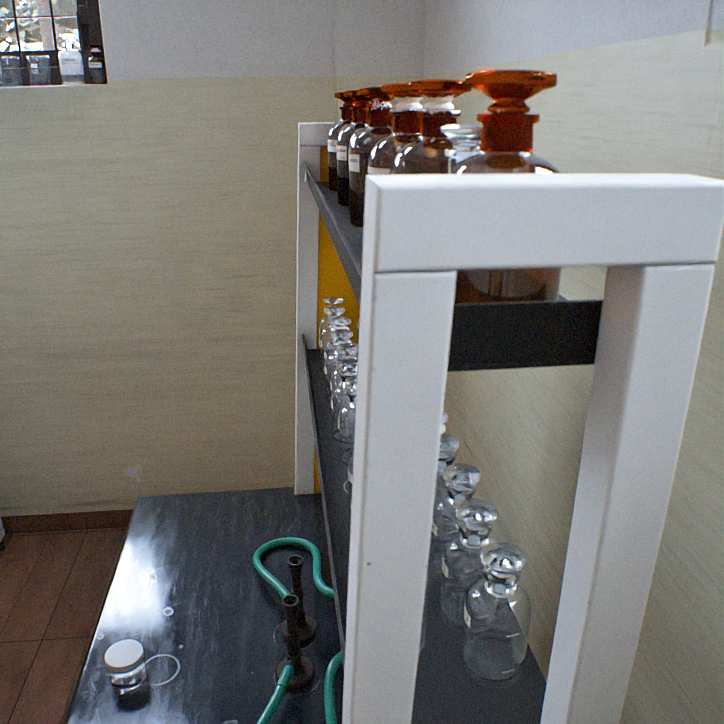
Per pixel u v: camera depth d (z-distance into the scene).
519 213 0.299
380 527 0.353
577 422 1.128
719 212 0.310
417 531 0.357
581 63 1.038
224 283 2.376
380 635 0.381
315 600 1.148
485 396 1.652
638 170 0.892
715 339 0.747
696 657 0.803
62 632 2.141
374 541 0.356
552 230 0.304
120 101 2.112
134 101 2.118
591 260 0.311
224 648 1.043
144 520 1.368
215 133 2.186
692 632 0.811
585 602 0.398
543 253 0.307
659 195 0.304
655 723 0.903
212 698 0.952
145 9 2.023
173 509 1.407
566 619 0.428
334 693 0.962
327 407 1.085
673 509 0.847
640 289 0.322
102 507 2.648
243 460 2.647
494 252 0.304
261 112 2.180
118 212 2.239
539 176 0.319
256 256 2.355
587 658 0.410
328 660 1.021
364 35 2.076
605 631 0.404
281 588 1.119
